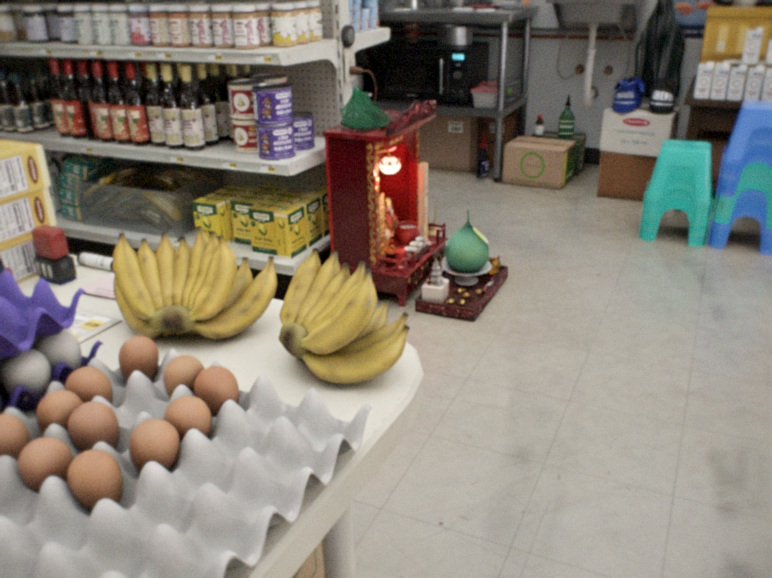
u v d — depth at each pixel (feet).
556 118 14.091
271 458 2.018
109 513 1.728
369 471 2.196
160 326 2.653
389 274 8.340
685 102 10.710
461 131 13.486
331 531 2.873
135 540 1.730
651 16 12.408
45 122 9.640
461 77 12.836
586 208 11.683
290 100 7.800
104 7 8.124
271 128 7.761
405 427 2.401
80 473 1.806
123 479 1.944
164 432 1.949
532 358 7.366
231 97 8.028
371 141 7.776
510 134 13.886
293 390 2.442
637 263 9.569
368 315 2.316
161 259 2.724
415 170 9.021
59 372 2.334
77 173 9.372
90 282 3.307
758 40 10.277
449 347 7.609
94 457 1.834
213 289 2.610
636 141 11.589
